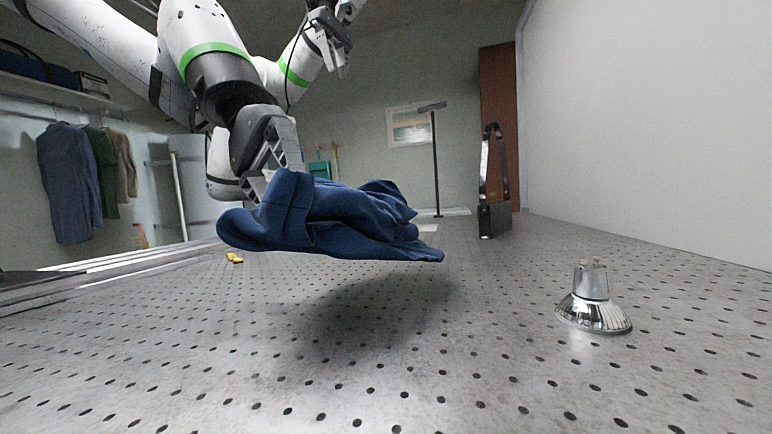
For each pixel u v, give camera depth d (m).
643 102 0.503
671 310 0.246
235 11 1.805
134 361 0.231
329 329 0.261
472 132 2.061
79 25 0.380
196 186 2.108
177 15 0.337
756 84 0.319
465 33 1.994
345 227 0.263
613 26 0.580
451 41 2.027
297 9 1.831
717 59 0.363
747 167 0.333
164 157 2.275
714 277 0.316
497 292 0.322
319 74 2.350
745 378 0.159
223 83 0.328
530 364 0.187
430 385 0.174
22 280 0.404
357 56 2.238
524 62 1.235
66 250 1.675
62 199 1.527
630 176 0.551
